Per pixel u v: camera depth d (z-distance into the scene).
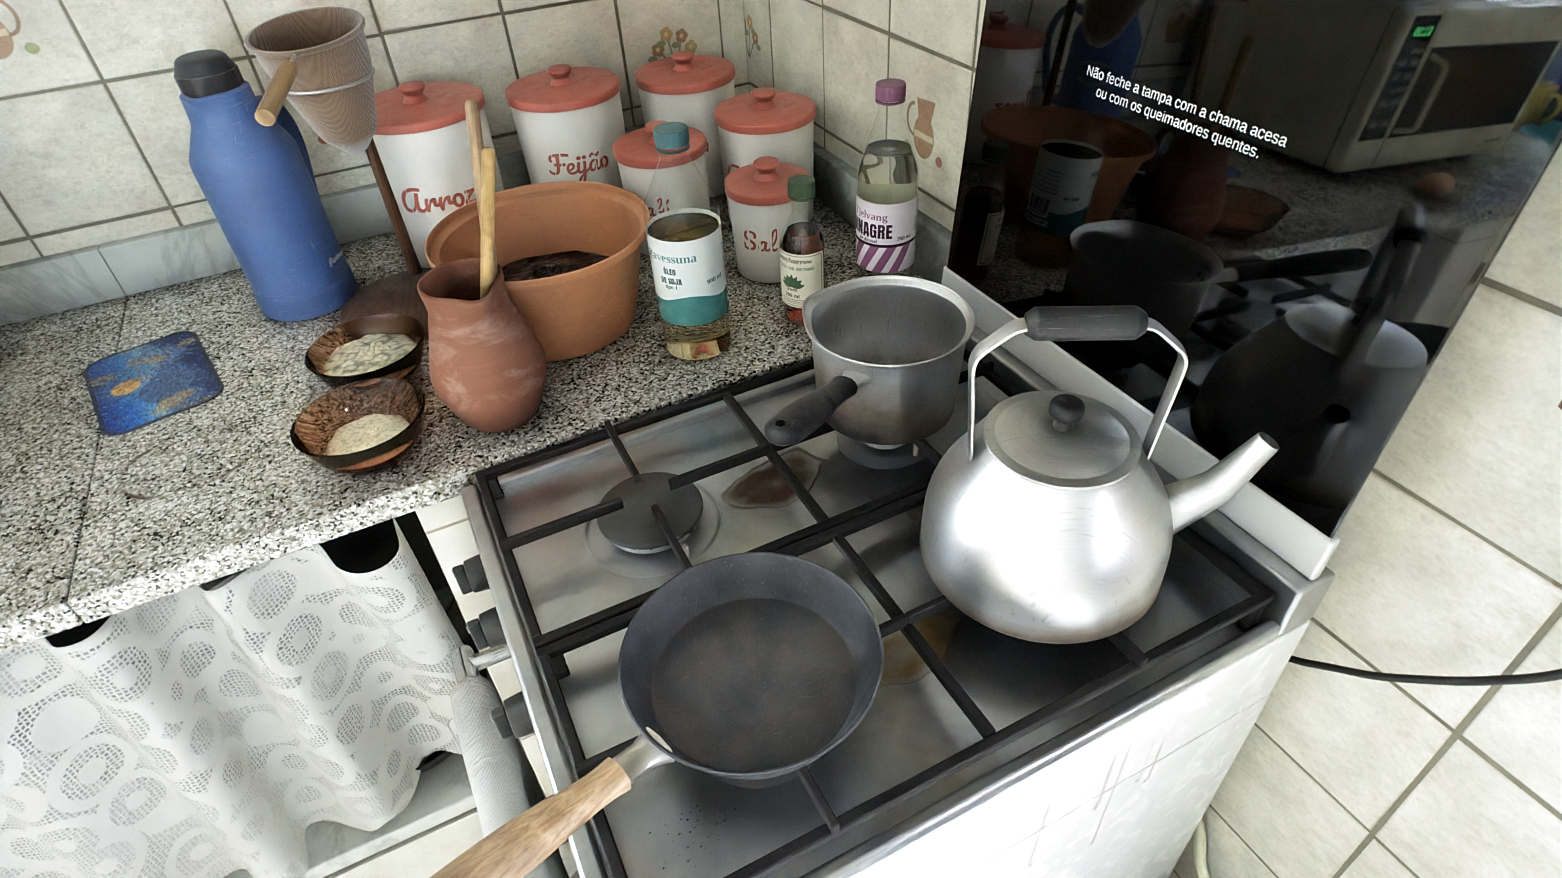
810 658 0.608
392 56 1.149
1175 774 0.743
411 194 1.085
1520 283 0.508
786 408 0.642
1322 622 0.717
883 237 0.970
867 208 0.958
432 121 1.032
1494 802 0.631
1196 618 0.673
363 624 0.975
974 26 0.865
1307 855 0.822
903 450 0.845
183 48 1.045
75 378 1.001
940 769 0.551
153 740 0.863
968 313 0.775
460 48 1.180
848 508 0.788
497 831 0.471
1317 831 0.800
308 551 0.878
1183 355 0.544
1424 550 0.616
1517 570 0.562
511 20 1.189
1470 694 0.620
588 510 0.742
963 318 0.779
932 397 0.756
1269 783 0.837
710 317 0.923
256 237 0.998
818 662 0.605
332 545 1.160
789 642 0.619
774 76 1.306
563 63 1.252
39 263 1.085
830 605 0.629
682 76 1.200
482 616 0.771
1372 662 0.686
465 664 0.849
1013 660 0.652
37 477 0.863
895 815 0.565
